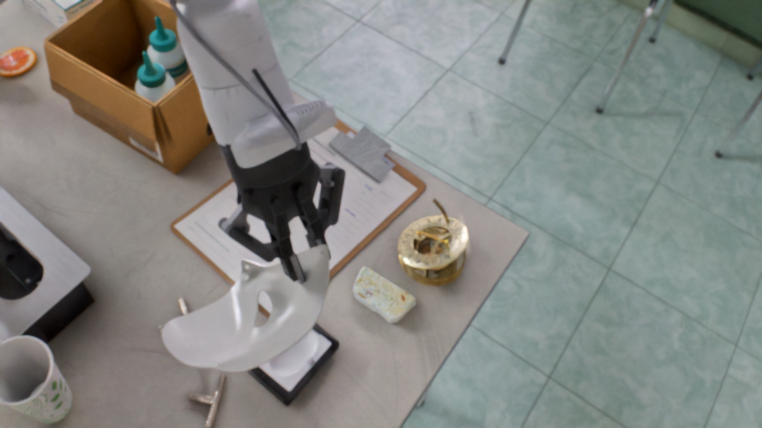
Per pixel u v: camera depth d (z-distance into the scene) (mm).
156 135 898
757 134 2199
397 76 2201
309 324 608
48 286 739
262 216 580
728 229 1949
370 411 784
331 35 2290
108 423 749
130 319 824
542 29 2409
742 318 1776
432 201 896
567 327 1715
